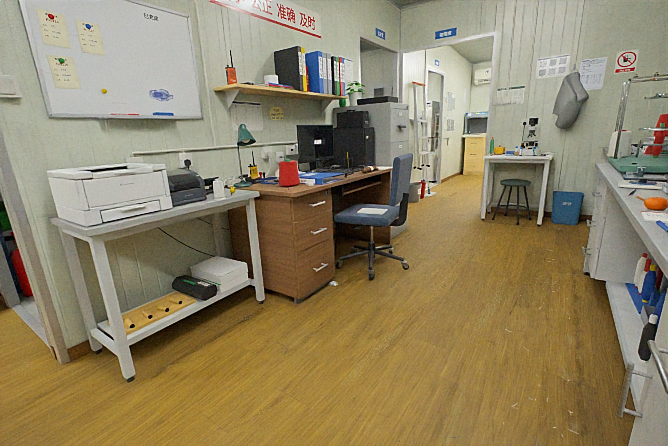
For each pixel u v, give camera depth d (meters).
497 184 4.033
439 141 6.274
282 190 1.953
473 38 3.807
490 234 3.297
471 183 6.343
